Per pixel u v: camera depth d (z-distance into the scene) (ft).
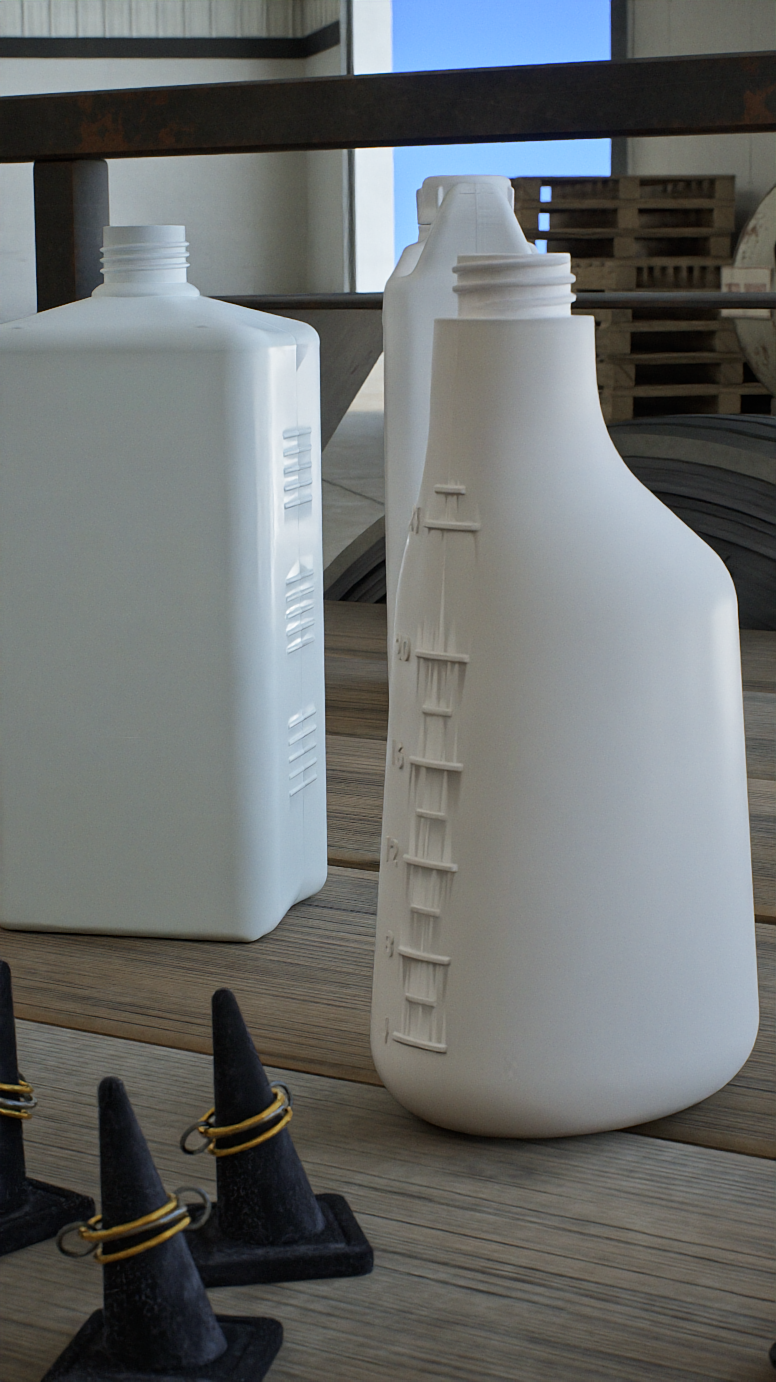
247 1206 1.728
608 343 34.864
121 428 2.523
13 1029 1.808
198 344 2.492
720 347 35.170
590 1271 1.719
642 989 1.942
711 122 4.584
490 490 1.909
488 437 1.908
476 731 1.920
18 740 2.597
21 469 2.554
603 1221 1.809
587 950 1.924
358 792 3.287
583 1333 1.619
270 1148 1.729
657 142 44.317
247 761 2.548
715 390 35.263
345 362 6.214
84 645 2.566
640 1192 1.865
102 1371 1.530
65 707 2.580
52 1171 1.923
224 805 2.556
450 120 4.867
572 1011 1.926
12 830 2.613
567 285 1.937
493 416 1.906
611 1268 1.724
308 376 2.639
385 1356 1.588
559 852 1.915
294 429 2.596
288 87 5.051
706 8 41.570
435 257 3.615
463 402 1.915
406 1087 1.976
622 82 4.667
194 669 2.542
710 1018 1.986
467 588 1.918
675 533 1.965
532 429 1.907
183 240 2.604
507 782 1.914
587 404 1.934
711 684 1.964
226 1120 1.729
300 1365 1.576
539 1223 1.807
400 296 3.626
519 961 1.923
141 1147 1.541
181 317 2.518
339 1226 1.765
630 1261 1.736
